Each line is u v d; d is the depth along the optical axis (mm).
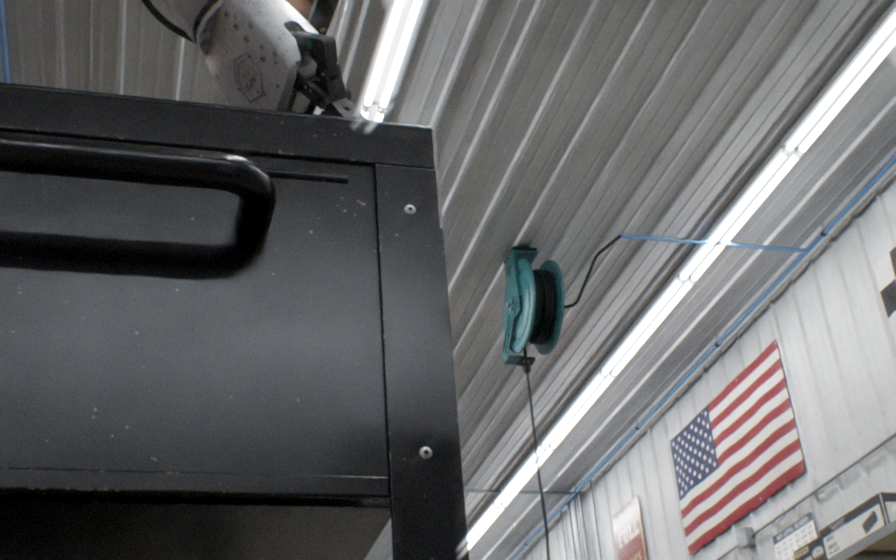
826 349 6497
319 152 902
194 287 823
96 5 4656
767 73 5311
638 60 5181
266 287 838
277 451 780
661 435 8407
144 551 1012
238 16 975
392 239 880
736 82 5367
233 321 818
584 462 9297
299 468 778
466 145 5624
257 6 973
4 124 843
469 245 6396
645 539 8555
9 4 4616
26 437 742
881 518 5194
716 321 7387
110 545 992
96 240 821
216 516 951
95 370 775
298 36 961
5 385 755
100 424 758
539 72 5205
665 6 4903
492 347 7455
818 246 6600
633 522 8720
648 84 5332
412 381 827
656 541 8379
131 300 806
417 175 915
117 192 844
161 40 4850
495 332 7292
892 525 5035
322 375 815
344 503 956
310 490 770
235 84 1007
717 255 6651
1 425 742
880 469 5966
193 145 876
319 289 848
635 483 8777
